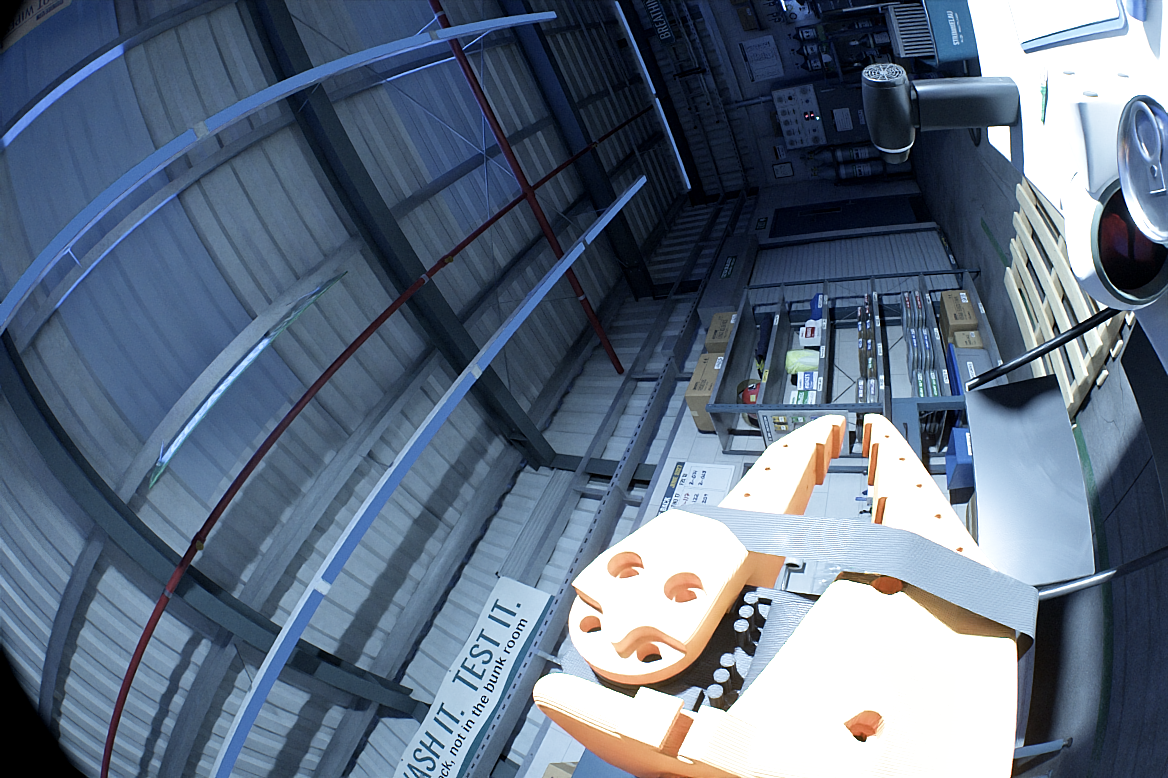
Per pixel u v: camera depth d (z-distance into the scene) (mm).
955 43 1350
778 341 3184
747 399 2802
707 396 2843
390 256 2531
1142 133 65
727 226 5427
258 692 1018
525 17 2900
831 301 3716
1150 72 85
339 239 2418
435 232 3131
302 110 1909
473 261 3511
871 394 2281
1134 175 79
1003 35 290
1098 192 140
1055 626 921
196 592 1091
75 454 718
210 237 1619
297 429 2118
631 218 5817
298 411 1722
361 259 2574
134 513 996
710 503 2678
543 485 3558
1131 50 95
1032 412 531
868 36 2843
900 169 4982
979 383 641
